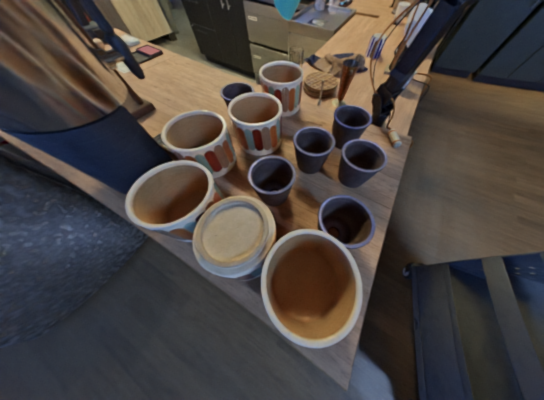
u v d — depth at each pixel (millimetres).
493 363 731
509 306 624
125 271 1202
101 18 329
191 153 387
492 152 1839
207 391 917
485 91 2431
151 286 1155
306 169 489
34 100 262
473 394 686
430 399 796
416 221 1423
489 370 721
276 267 357
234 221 303
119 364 972
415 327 963
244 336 1024
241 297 346
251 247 280
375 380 944
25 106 263
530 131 2001
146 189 351
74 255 927
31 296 865
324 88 791
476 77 2534
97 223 965
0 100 252
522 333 581
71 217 863
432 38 432
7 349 1020
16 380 961
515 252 1312
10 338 900
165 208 403
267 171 447
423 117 2151
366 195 477
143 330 1041
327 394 915
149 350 997
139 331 1039
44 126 285
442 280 890
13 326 879
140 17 2730
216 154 420
